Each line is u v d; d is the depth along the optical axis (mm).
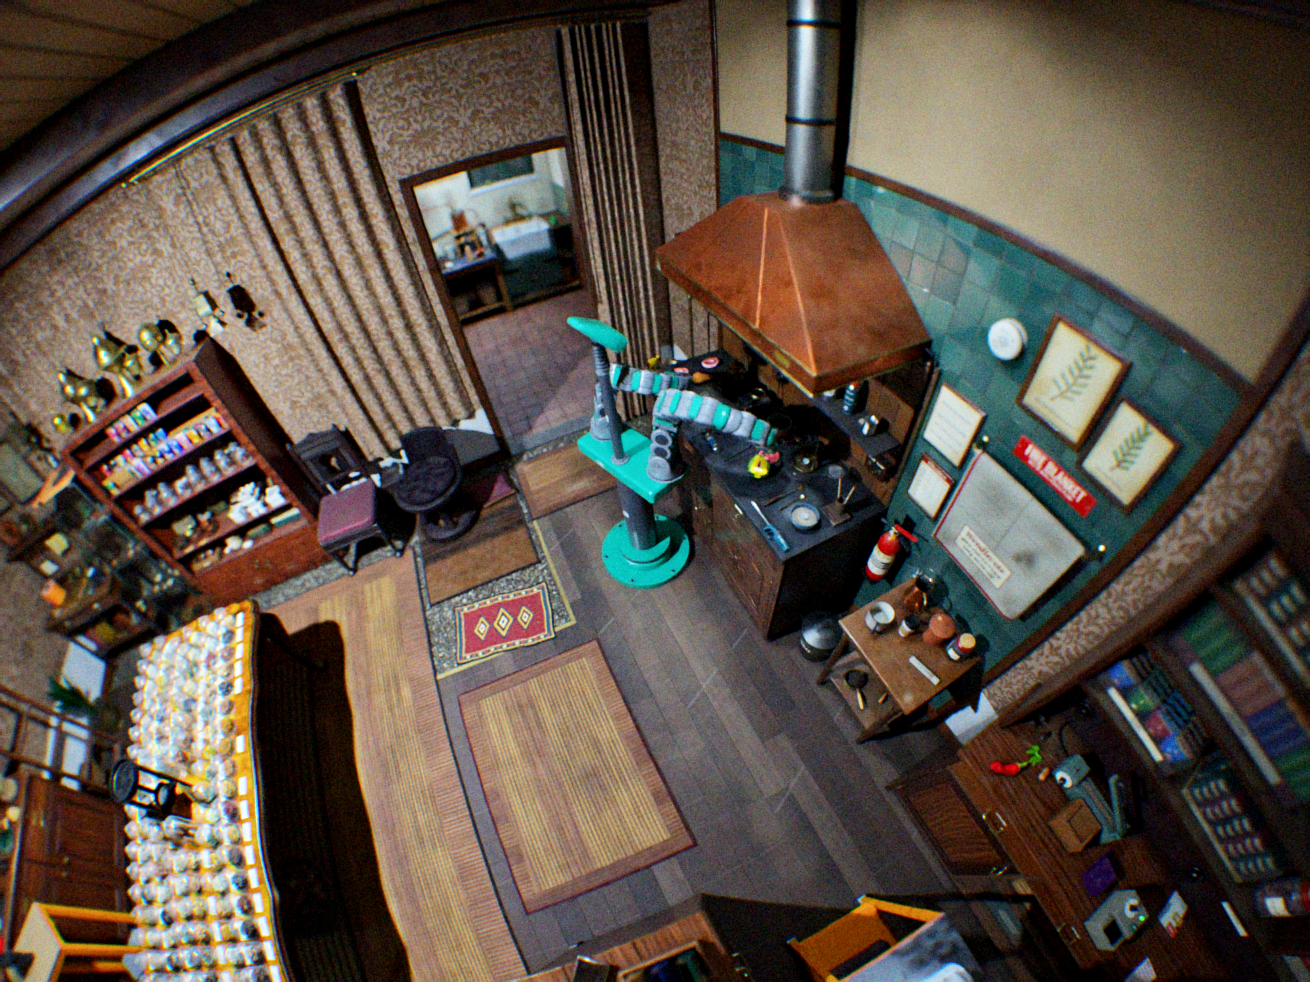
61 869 1016
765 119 1616
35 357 1319
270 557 2840
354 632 2746
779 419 2300
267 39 604
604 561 2950
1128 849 970
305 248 1989
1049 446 1158
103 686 2303
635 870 1873
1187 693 688
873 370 1410
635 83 2152
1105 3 431
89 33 250
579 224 2612
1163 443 813
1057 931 983
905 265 1389
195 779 1405
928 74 936
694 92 1914
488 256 4744
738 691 2420
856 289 1386
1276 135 304
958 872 1552
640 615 2750
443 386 2995
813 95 1146
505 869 1881
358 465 2937
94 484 1768
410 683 2521
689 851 1923
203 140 1328
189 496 2232
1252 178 388
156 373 1820
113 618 2366
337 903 1684
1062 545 1131
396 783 2142
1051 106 704
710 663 2533
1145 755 828
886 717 1801
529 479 3503
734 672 2490
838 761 2134
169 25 395
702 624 2687
